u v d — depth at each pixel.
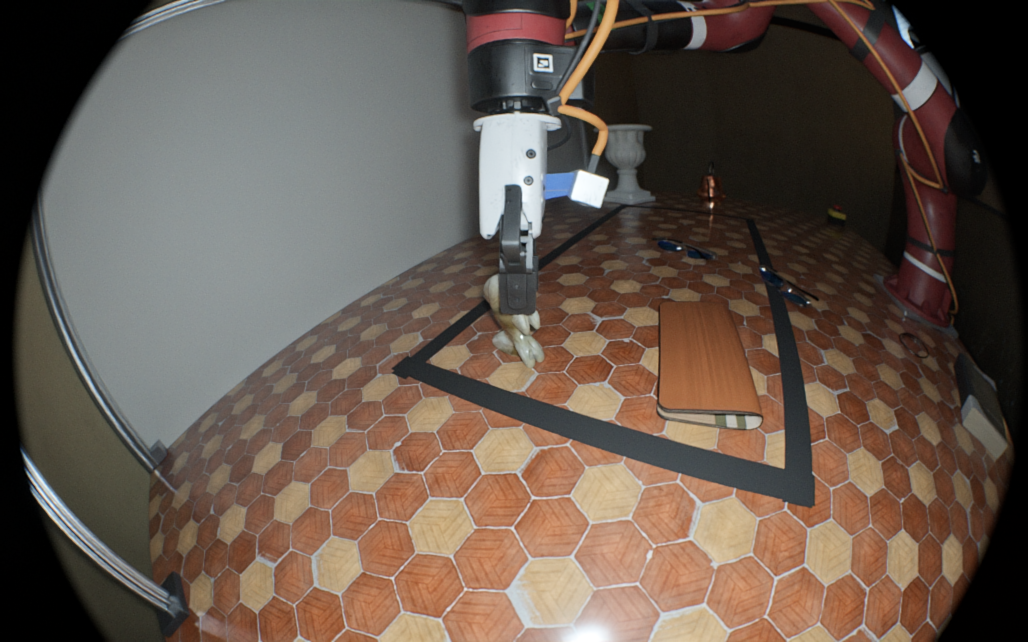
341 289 0.586
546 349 0.361
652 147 2.791
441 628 0.137
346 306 0.604
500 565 0.172
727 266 0.483
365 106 0.486
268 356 0.473
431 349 0.400
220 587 0.131
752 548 0.139
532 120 0.190
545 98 0.180
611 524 0.184
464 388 0.326
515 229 0.213
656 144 2.745
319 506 0.218
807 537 0.125
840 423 0.183
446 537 0.193
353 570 0.170
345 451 0.272
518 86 0.176
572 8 0.170
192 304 0.323
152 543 0.139
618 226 0.760
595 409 0.274
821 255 0.495
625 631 0.122
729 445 0.210
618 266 0.532
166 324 0.283
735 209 0.882
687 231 0.676
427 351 0.398
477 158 0.810
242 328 0.417
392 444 0.274
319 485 0.238
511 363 0.349
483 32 0.153
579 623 0.132
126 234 0.176
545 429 0.264
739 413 0.209
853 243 0.564
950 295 0.161
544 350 0.360
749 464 0.190
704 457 0.208
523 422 0.275
